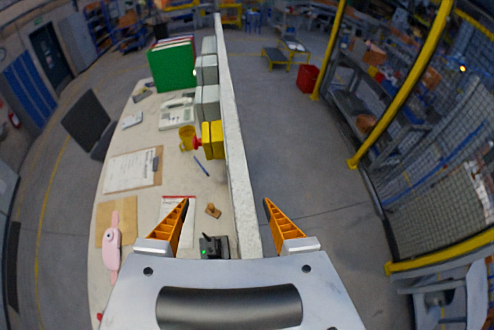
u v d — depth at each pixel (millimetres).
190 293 68
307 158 1819
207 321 58
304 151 1866
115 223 586
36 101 1650
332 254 1311
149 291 72
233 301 66
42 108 1877
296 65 2992
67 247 1107
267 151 1839
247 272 94
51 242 1075
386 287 1104
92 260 501
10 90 843
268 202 190
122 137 848
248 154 1808
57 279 886
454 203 606
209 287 82
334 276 89
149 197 678
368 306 1033
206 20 4586
